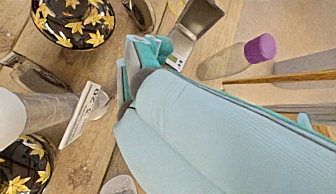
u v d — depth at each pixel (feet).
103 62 0.835
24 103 0.242
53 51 0.751
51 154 0.579
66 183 0.739
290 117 1.162
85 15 0.570
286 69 5.229
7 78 0.679
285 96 5.954
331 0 7.854
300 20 6.667
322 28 7.340
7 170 0.476
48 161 0.562
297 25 6.557
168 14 1.005
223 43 1.170
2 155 0.478
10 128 0.195
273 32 5.911
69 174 0.745
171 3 1.018
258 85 5.414
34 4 0.541
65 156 0.744
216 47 1.141
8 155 0.485
